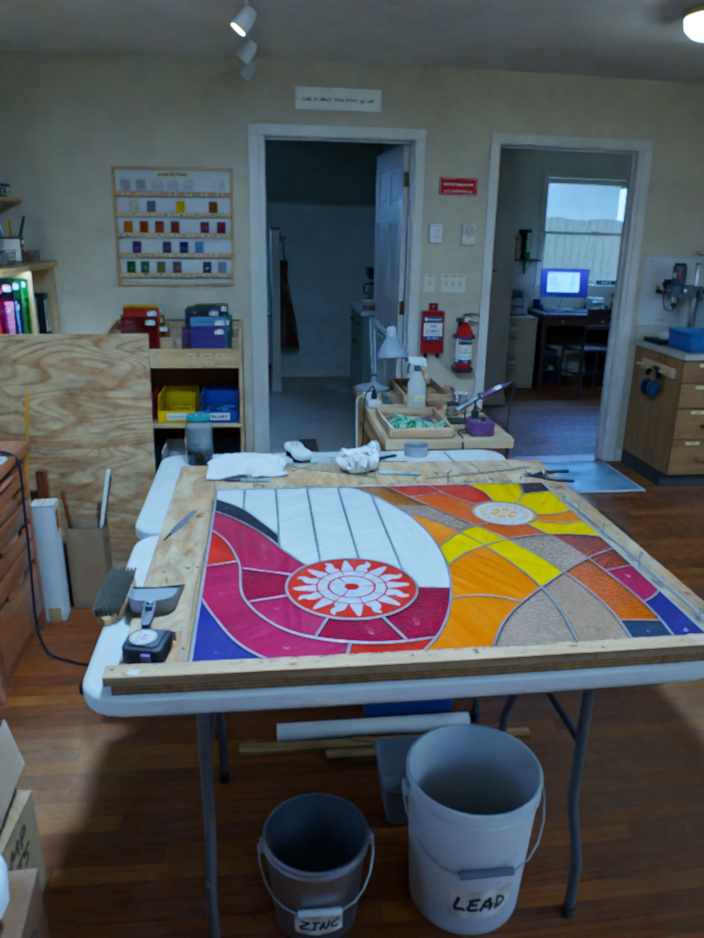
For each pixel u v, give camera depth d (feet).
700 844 6.168
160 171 13.663
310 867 5.789
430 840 5.161
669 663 4.529
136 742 7.317
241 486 7.313
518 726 7.681
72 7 10.182
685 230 15.302
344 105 13.727
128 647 4.247
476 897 5.181
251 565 5.583
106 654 4.513
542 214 24.755
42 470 9.433
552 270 24.850
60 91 13.060
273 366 22.829
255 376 15.124
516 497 7.122
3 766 4.981
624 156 24.510
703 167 14.924
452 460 8.465
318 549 5.869
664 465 14.872
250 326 14.833
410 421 9.522
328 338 25.252
